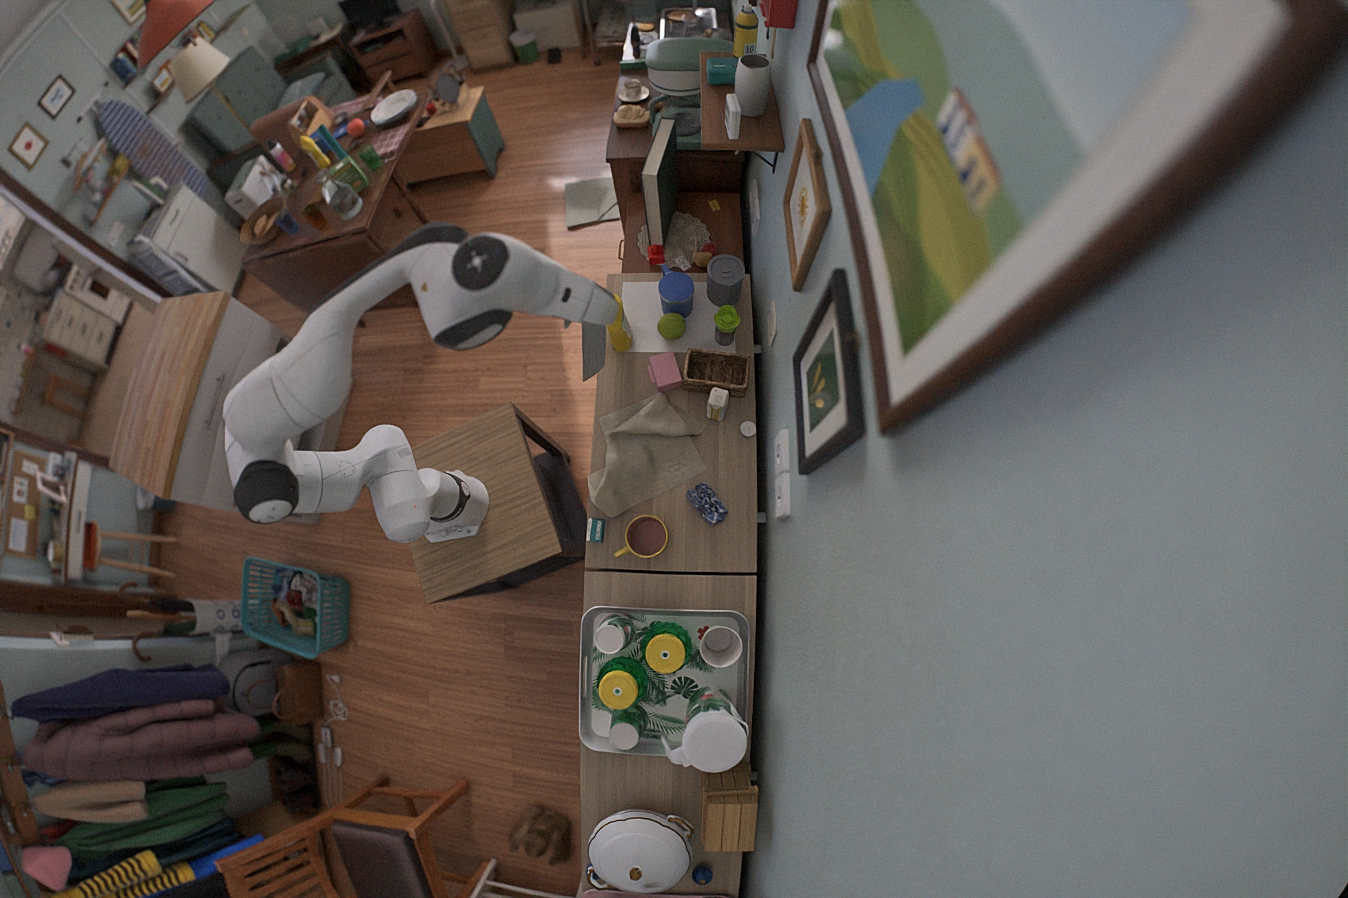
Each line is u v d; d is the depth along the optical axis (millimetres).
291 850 852
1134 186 101
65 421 1957
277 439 469
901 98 285
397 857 1006
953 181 238
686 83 1017
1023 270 184
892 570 365
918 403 302
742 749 692
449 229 525
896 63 278
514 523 1144
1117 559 129
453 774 1534
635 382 1113
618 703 811
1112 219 112
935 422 303
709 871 775
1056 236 155
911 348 326
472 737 1581
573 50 2645
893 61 282
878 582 393
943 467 290
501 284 483
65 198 838
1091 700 126
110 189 1134
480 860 1417
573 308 614
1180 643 87
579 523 1646
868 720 370
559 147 2336
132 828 439
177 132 1540
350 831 1034
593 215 2162
